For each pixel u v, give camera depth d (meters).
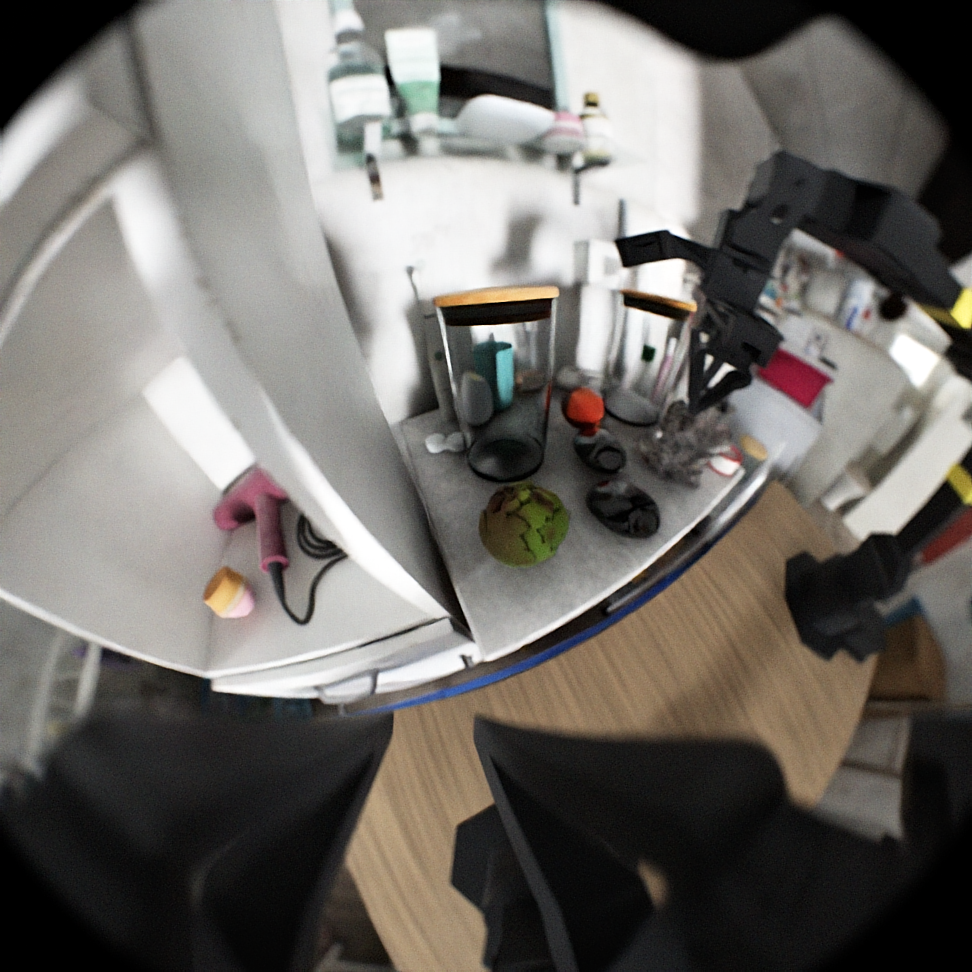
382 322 0.278
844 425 0.452
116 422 0.090
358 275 0.219
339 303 0.198
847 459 0.472
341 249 0.185
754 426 0.576
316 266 0.117
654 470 0.252
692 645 0.201
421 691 0.732
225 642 0.171
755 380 0.507
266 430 0.050
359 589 0.225
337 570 0.242
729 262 0.071
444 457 0.307
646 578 0.868
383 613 0.206
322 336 0.110
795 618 0.154
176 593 0.149
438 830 0.099
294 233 0.071
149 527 0.134
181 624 0.137
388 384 0.347
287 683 0.182
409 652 0.217
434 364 0.292
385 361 0.320
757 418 0.553
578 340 0.418
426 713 0.200
